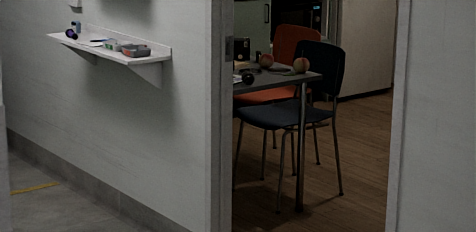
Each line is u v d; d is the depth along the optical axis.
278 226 4.382
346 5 6.564
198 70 3.727
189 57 3.766
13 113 5.441
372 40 6.822
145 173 4.229
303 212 4.566
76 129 4.762
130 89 4.220
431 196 2.781
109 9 4.263
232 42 3.672
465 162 2.650
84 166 4.753
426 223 2.816
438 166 2.738
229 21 3.639
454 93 2.643
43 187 4.893
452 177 2.700
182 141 3.916
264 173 5.155
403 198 2.880
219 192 3.812
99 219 4.452
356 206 4.655
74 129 4.782
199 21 3.664
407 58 2.770
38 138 5.192
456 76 2.627
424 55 2.714
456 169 2.682
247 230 4.330
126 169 4.377
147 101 4.108
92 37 4.278
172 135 3.976
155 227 4.226
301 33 5.278
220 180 3.791
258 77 4.309
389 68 7.016
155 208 4.204
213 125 3.709
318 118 4.634
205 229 3.860
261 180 5.037
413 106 2.783
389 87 7.068
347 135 5.919
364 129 6.061
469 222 2.673
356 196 4.799
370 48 6.828
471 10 2.546
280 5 6.355
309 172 5.179
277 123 4.523
